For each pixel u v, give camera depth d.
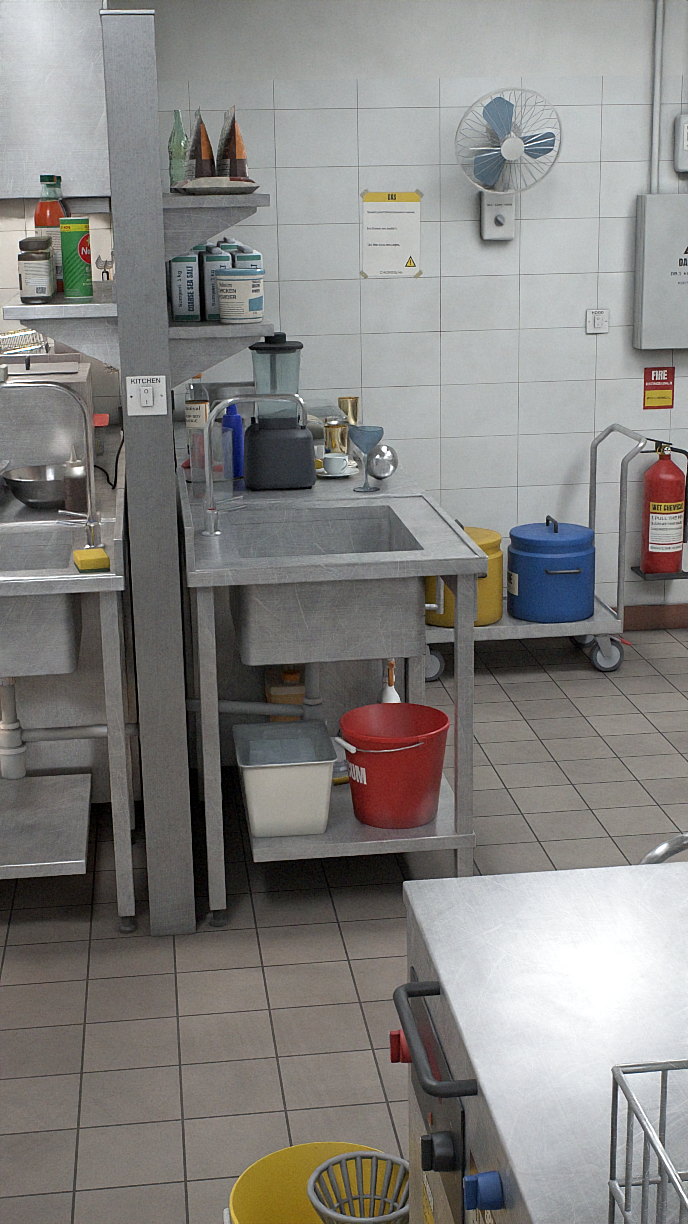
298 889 4.088
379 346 5.959
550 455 6.146
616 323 6.046
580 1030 1.620
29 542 4.096
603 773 4.843
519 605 5.819
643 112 5.857
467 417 6.069
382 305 5.921
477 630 5.689
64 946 3.806
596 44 5.775
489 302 5.967
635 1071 1.231
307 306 5.889
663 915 1.868
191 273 4.148
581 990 1.699
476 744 5.113
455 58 5.728
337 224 5.826
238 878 4.160
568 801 4.631
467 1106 1.628
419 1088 1.924
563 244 5.945
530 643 6.213
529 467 6.148
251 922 3.911
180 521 4.106
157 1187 2.883
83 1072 3.262
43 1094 3.186
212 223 4.042
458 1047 1.635
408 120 5.763
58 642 3.737
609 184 5.909
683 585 6.349
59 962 3.728
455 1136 1.685
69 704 4.337
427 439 6.071
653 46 5.801
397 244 5.869
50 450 4.598
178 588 3.635
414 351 5.980
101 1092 3.189
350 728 4.050
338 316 5.912
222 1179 2.902
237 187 3.977
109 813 4.608
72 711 4.343
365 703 4.621
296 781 3.863
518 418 6.094
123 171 3.388
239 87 5.663
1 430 4.567
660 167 5.916
